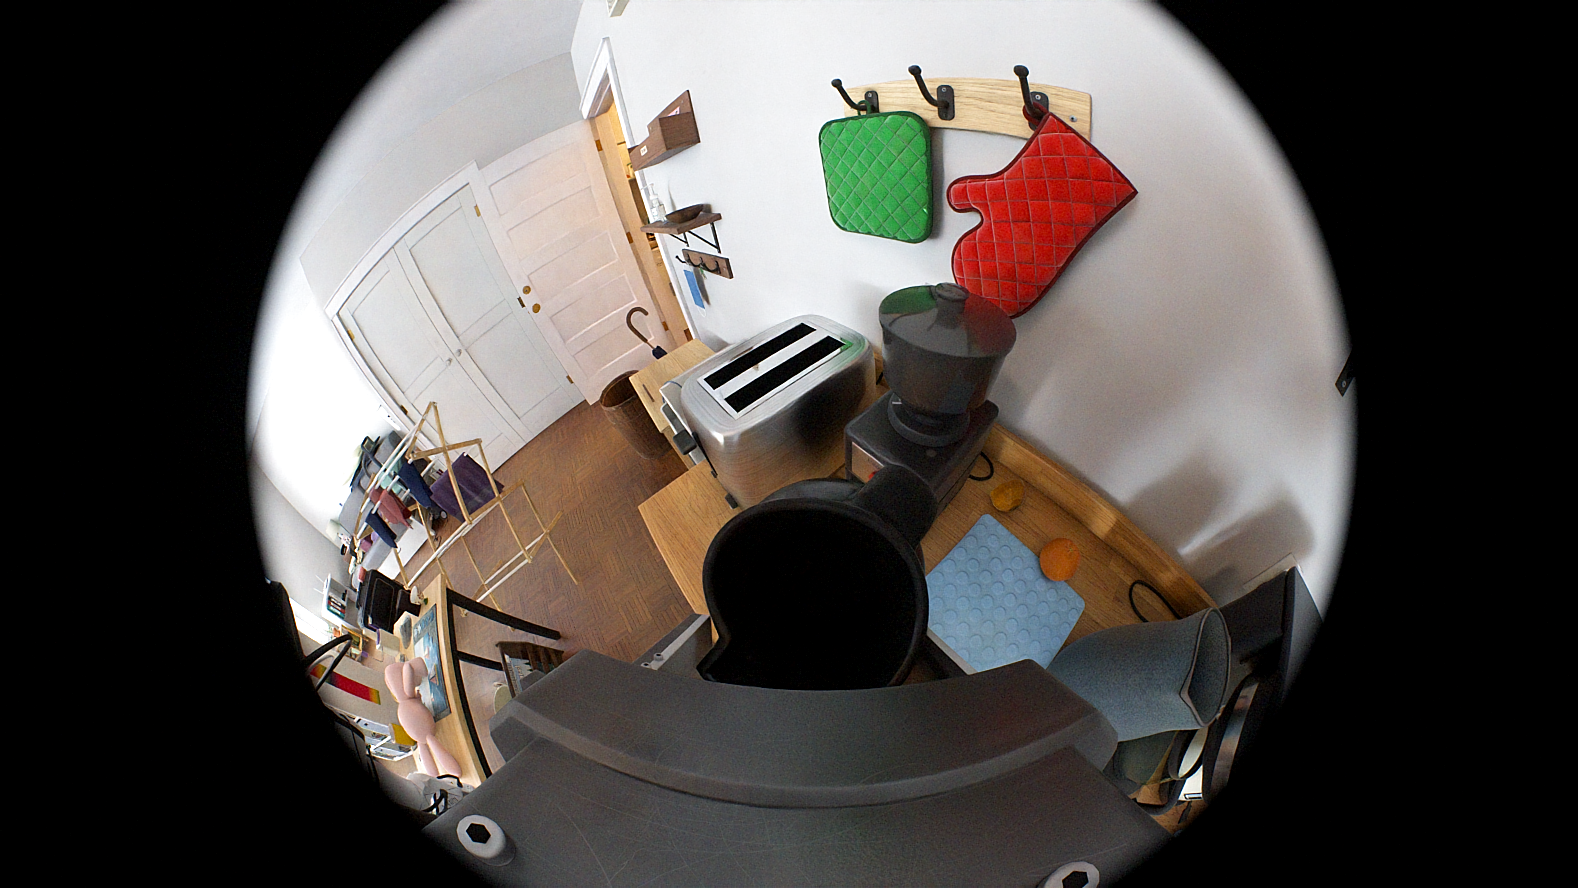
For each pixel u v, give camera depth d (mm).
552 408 2098
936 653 68
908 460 277
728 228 754
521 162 906
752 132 451
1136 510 283
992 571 348
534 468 1849
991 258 282
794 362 400
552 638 1008
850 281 551
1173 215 100
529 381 1858
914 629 74
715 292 1093
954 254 326
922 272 418
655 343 2344
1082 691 146
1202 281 105
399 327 832
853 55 219
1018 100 144
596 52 454
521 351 1705
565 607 1162
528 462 1903
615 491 1629
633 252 1843
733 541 97
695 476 524
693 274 1068
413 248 686
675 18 259
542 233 1303
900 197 326
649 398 1120
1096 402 293
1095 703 122
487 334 1439
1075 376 306
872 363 408
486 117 550
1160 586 232
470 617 1038
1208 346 126
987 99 166
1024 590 319
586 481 1705
